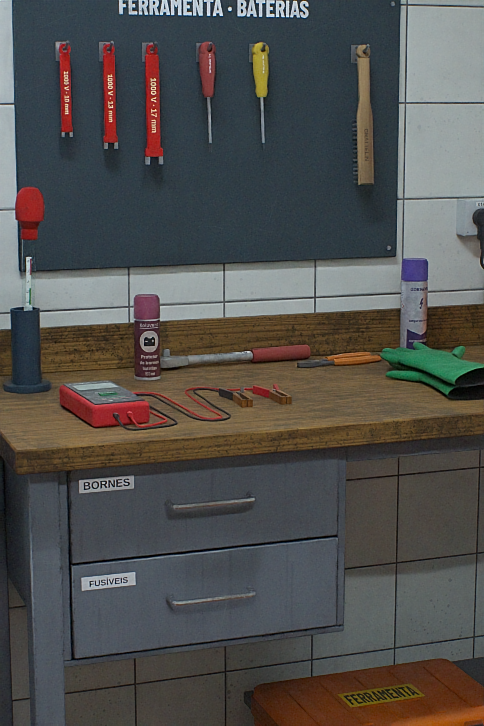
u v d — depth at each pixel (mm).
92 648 2361
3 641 2826
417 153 3040
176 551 2380
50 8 2718
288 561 2453
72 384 2519
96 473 2310
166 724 3076
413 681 2897
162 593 2385
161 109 2824
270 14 2864
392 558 3191
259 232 2937
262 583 2444
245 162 2901
